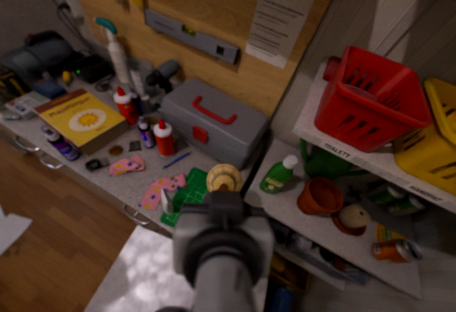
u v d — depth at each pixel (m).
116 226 1.342
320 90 0.400
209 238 0.138
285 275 1.294
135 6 0.669
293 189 0.682
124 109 0.669
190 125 0.647
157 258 0.576
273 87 0.638
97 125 0.649
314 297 0.991
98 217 1.355
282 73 0.589
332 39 0.490
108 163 0.647
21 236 1.213
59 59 0.816
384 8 0.408
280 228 0.901
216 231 0.141
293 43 0.514
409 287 0.555
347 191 0.720
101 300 0.499
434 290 0.535
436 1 0.369
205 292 0.109
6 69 0.661
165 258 0.579
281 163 0.527
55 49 0.796
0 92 0.673
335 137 0.312
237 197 0.174
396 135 0.261
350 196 0.709
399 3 0.393
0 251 1.148
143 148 0.707
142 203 0.587
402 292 0.610
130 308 0.500
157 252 0.585
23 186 1.387
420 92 0.282
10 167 1.449
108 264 1.208
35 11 0.782
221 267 0.122
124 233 1.325
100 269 1.187
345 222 0.607
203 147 0.716
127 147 0.697
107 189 0.596
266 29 0.521
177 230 0.153
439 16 0.380
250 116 0.659
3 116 0.666
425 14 0.387
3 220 1.241
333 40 0.490
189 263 0.144
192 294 0.540
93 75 0.843
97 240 1.273
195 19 0.598
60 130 0.612
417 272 0.585
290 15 0.473
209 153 0.727
